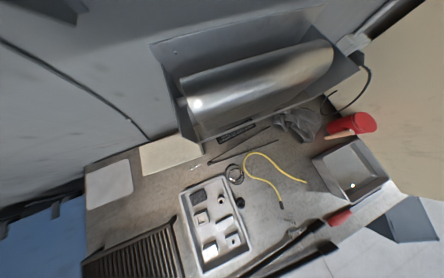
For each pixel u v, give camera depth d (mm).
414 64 241
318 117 415
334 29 237
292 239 316
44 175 349
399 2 230
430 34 212
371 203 356
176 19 121
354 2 187
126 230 330
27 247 343
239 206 340
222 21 141
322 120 455
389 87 289
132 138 359
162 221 339
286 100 283
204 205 352
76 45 107
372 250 946
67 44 103
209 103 150
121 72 151
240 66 151
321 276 891
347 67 174
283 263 306
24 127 165
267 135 433
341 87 395
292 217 343
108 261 273
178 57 163
